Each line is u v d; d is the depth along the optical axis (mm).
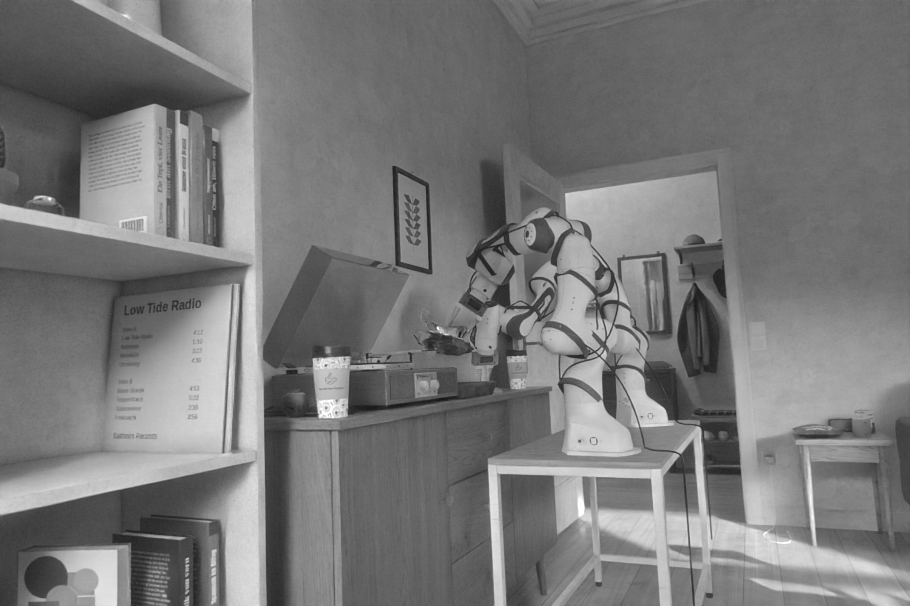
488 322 2516
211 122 1333
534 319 2538
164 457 1167
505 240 2192
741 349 3774
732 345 3834
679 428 2395
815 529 3522
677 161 3996
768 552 3150
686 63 4031
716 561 3046
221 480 1255
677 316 5772
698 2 4013
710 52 3977
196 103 1328
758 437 3719
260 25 1925
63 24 1015
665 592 1605
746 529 3581
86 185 1199
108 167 1178
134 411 1289
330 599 1343
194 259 1180
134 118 1159
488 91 3716
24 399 1198
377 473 1493
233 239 1286
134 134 1156
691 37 4030
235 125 1305
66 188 1305
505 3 3995
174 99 1305
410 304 2648
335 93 2265
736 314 3798
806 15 3773
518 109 4217
